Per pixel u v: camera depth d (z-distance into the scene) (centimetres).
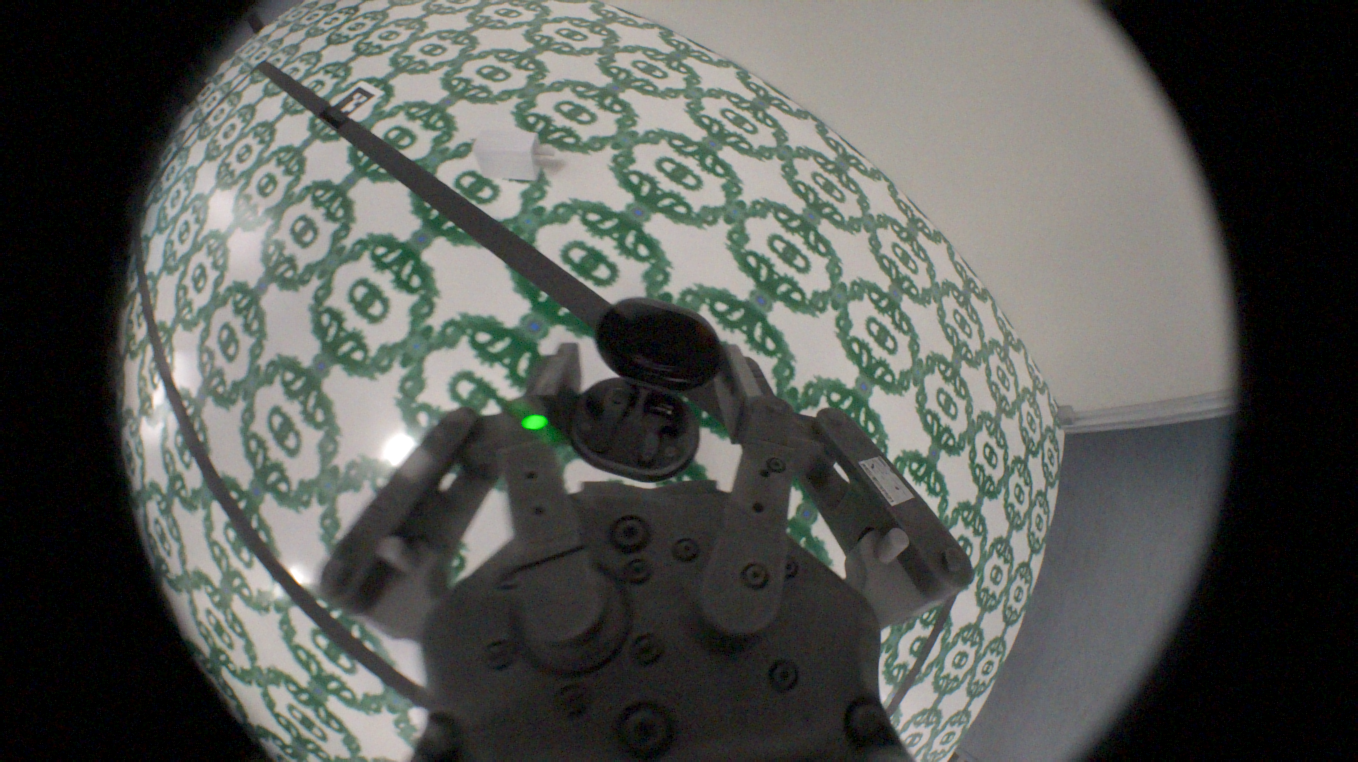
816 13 21.3
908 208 33.2
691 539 5.6
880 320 27.7
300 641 10.8
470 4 24.5
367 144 18.8
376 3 21.2
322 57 18.0
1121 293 19.4
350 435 15.6
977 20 13.0
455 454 6.9
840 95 28.2
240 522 11.1
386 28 21.0
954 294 32.4
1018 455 31.6
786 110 31.2
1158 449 23.3
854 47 22.6
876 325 27.4
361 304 17.2
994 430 30.4
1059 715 15.7
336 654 11.7
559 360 10.7
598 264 22.0
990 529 27.8
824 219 28.4
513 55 24.1
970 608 25.2
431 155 20.2
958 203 29.6
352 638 12.5
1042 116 15.5
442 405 17.8
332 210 17.3
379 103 19.6
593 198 22.8
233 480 11.5
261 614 9.9
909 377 27.4
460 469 8.0
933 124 24.4
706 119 27.5
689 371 13.4
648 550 5.4
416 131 20.2
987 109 19.2
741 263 24.8
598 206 22.8
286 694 8.4
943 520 25.8
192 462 9.8
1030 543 30.3
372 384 16.6
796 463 9.2
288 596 11.4
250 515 11.6
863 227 29.8
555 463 6.2
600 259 22.1
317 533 13.5
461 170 20.7
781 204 27.3
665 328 12.7
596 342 12.7
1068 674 19.5
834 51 24.1
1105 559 25.6
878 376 26.3
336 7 19.2
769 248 25.8
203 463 10.4
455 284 19.2
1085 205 17.8
